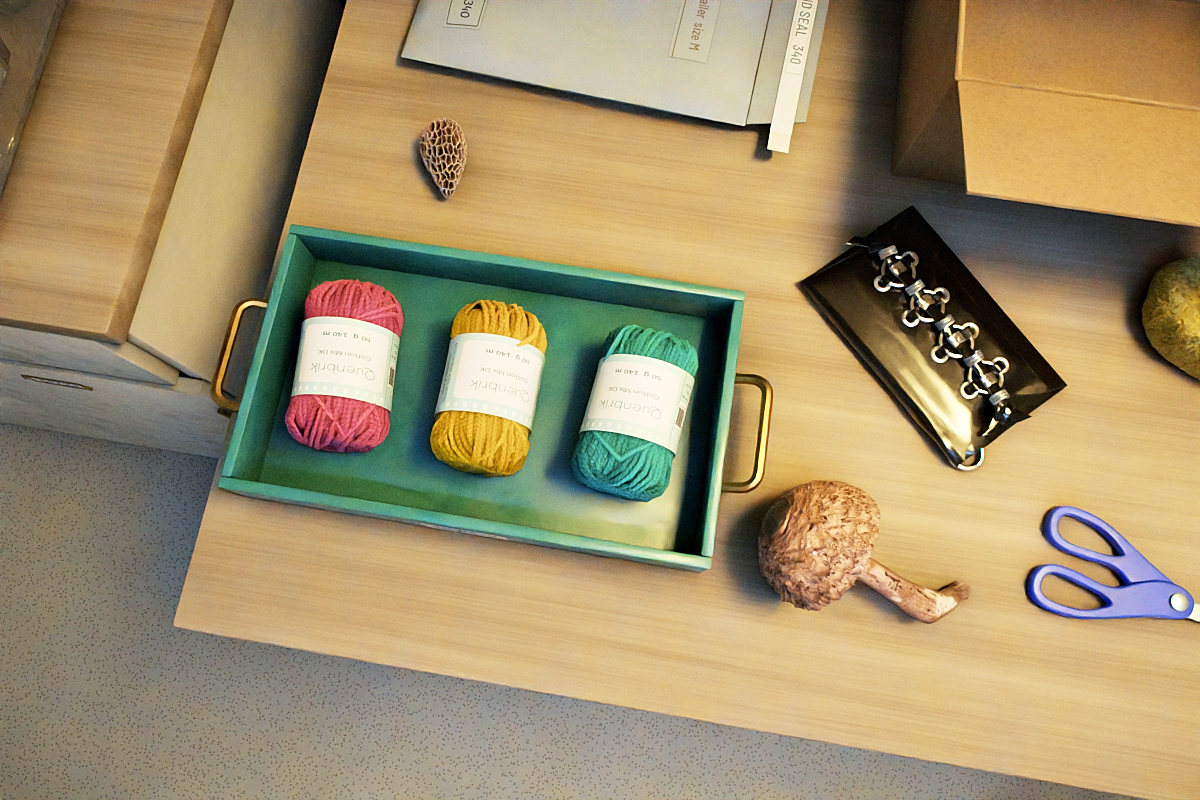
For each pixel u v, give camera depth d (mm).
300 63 973
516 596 586
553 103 684
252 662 1440
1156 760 554
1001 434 605
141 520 1504
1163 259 643
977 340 611
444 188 647
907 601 549
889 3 704
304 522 600
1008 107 529
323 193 666
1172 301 596
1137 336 628
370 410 554
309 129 1025
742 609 581
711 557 591
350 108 685
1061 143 515
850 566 506
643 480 536
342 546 596
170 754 1404
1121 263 643
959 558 588
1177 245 646
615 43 661
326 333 558
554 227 656
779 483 603
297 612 585
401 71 693
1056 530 584
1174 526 592
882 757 1389
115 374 839
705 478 586
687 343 569
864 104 680
